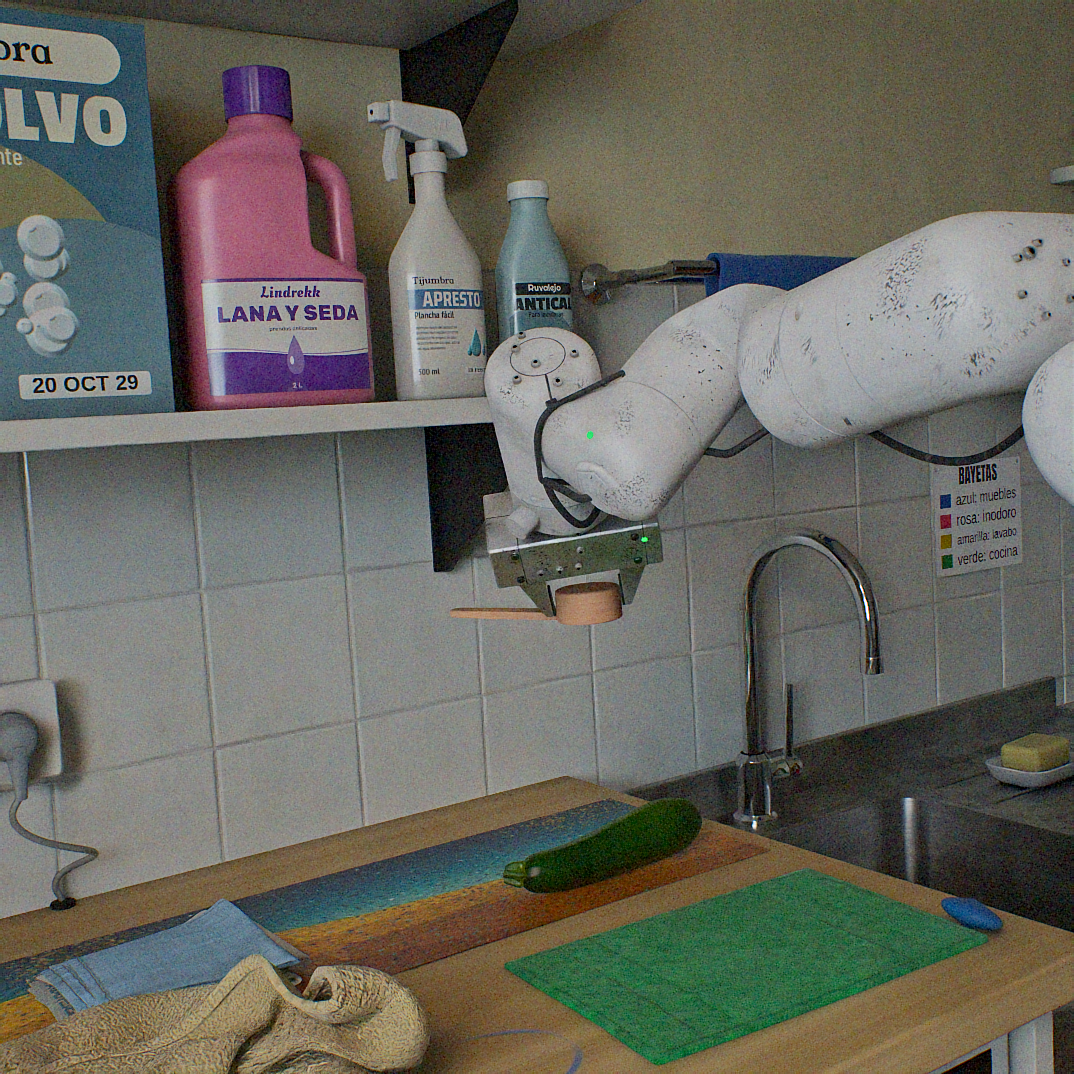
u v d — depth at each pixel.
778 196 1.680
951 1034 0.883
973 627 1.939
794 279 1.464
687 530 1.614
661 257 1.572
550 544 0.945
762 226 1.665
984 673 1.958
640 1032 0.873
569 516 0.863
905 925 1.022
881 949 0.980
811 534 1.493
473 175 1.419
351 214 1.185
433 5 1.220
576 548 0.951
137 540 1.225
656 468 0.794
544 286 1.313
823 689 1.762
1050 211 2.008
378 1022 0.799
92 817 1.212
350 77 1.332
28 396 0.996
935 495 1.872
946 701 1.910
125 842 1.230
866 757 1.793
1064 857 1.518
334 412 1.069
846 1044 0.848
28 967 1.049
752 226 1.655
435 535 1.404
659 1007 0.907
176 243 1.111
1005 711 1.966
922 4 1.824
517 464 0.882
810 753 1.730
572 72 1.489
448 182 1.401
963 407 1.906
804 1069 0.820
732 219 1.635
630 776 1.576
